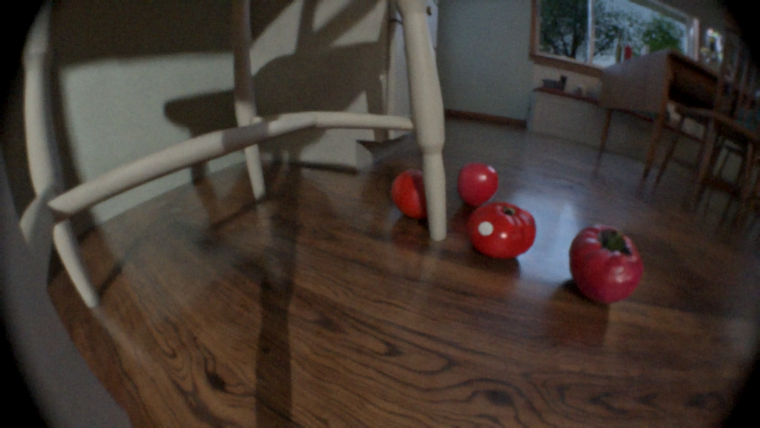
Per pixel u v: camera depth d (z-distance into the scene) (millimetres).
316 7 500
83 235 307
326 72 574
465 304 256
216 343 189
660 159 1501
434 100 266
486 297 264
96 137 316
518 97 2353
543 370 172
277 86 654
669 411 87
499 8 1987
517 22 1981
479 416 144
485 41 2231
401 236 381
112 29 254
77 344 119
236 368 170
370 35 489
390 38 498
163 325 189
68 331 124
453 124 1896
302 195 516
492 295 267
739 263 220
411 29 229
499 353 196
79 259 154
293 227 396
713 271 230
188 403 127
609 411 117
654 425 85
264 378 167
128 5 260
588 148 1604
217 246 333
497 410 147
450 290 277
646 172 934
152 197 502
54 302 143
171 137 521
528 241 291
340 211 452
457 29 2291
